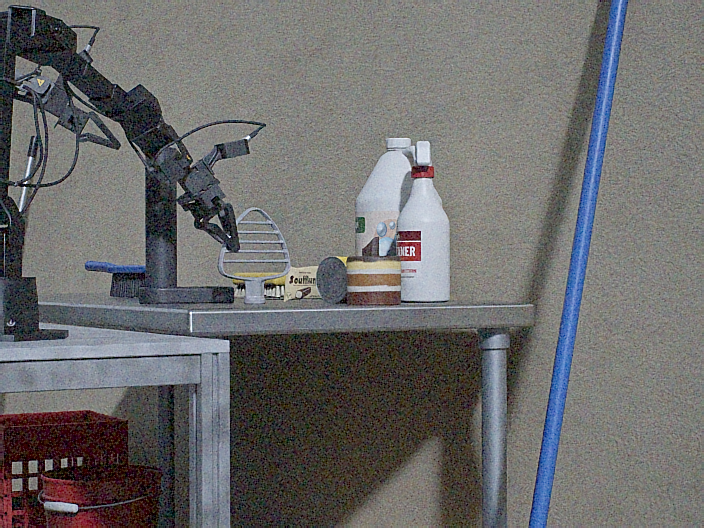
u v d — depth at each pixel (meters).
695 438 2.068
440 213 2.376
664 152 2.124
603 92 2.147
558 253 2.344
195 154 3.635
